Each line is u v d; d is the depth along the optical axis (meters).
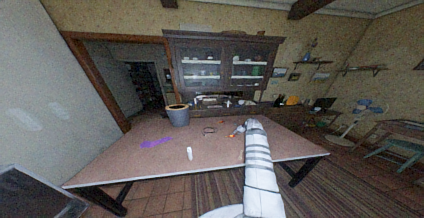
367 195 1.010
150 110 3.615
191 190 1.057
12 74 0.815
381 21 1.476
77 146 1.201
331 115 1.946
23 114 0.848
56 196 0.733
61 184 1.036
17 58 0.845
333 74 1.968
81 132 1.255
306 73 1.872
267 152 0.384
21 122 0.836
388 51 1.445
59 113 1.071
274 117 1.751
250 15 1.317
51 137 0.997
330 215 0.865
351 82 1.812
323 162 1.400
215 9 1.238
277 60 1.670
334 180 1.157
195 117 1.487
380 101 1.421
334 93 2.047
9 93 0.794
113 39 1.246
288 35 1.502
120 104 2.739
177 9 1.190
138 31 1.241
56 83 1.070
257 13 1.317
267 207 0.252
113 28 1.195
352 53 1.770
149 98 4.887
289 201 0.963
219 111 1.497
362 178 1.184
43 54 0.995
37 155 0.901
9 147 0.773
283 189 1.065
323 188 1.074
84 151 1.268
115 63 2.650
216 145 0.853
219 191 1.048
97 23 1.155
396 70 1.401
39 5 1.000
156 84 5.781
